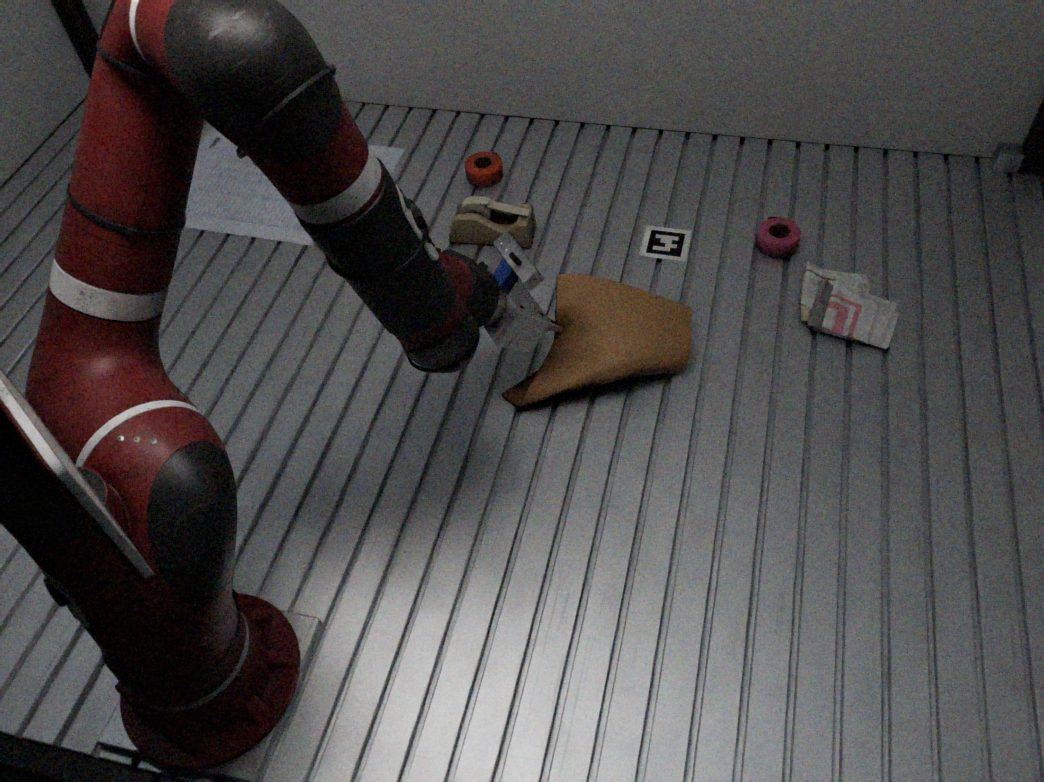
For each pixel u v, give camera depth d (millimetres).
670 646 1068
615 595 1115
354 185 757
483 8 1614
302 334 1437
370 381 1364
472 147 1722
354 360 1394
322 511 1222
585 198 1621
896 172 1588
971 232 1479
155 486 800
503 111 1774
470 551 1168
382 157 1721
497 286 1166
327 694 1060
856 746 984
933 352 1325
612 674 1064
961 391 1291
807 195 1566
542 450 1276
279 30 660
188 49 658
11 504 686
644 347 1287
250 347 1427
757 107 1630
